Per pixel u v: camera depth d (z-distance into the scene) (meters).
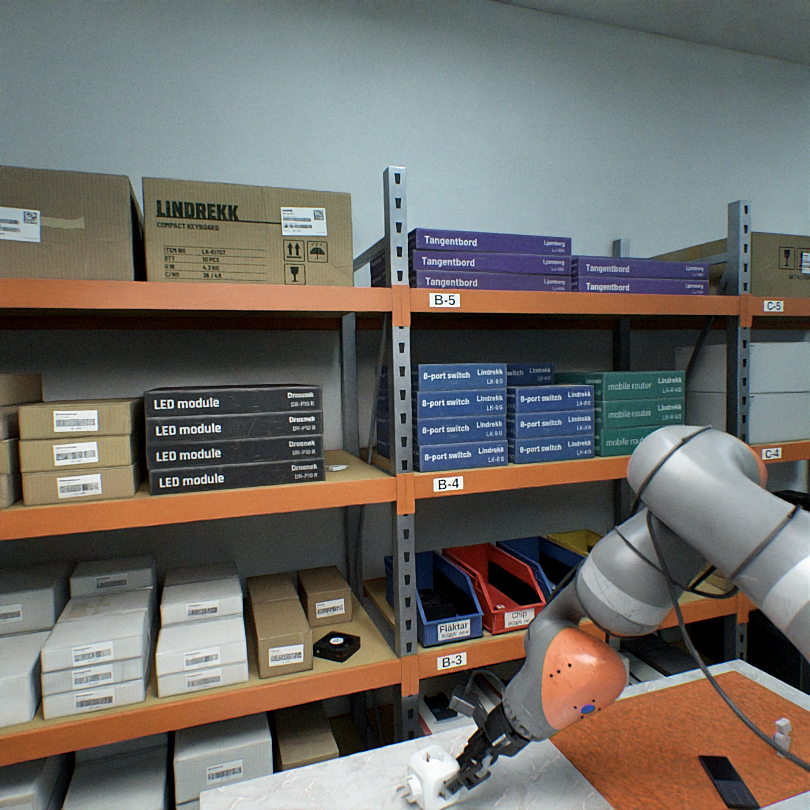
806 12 1.899
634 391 1.470
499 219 1.844
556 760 1.125
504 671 1.590
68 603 1.277
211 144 1.555
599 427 1.457
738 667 1.451
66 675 1.079
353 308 1.189
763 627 1.838
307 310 1.159
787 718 1.233
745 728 1.203
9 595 1.226
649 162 2.021
